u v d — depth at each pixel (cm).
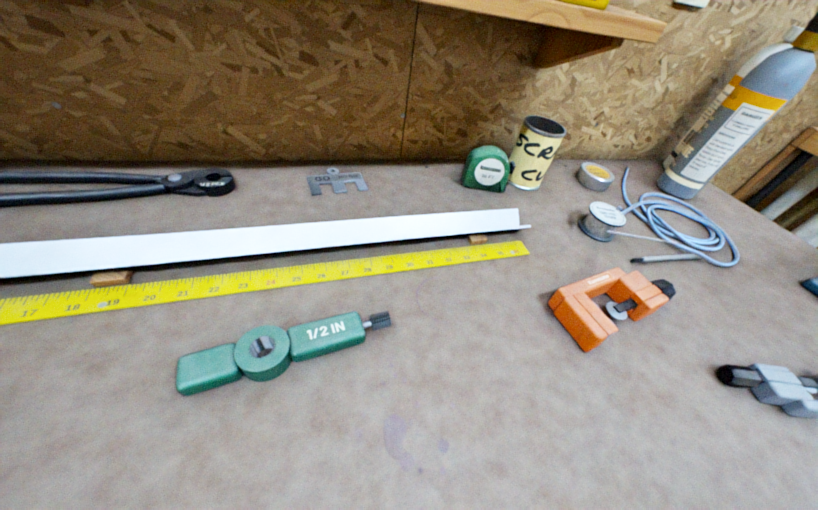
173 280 30.0
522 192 53.4
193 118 39.8
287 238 35.0
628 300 37.0
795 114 81.0
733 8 53.0
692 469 27.1
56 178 35.2
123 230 33.2
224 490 20.6
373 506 21.4
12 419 21.3
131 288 28.7
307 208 40.7
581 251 45.2
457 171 54.1
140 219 34.6
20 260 27.7
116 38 32.8
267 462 22.0
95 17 31.4
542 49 46.4
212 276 31.1
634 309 37.2
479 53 45.0
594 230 47.5
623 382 31.7
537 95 53.0
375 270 35.5
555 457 25.7
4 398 22.0
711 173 58.2
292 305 30.8
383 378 27.5
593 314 33.0
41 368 23.5
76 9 30.7
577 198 55.5
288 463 22.2
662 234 51.1
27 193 32.5
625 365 33.1
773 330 41.2
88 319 26.4
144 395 23.4
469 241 41.7
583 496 24.1
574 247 45.5
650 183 65.7
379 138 49.8
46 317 25.8
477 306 34.9
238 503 20.3
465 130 53.7
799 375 36.7
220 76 37.5
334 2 35.8
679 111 66.7
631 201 58.6
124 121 37.9
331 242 36.7
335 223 36.8
